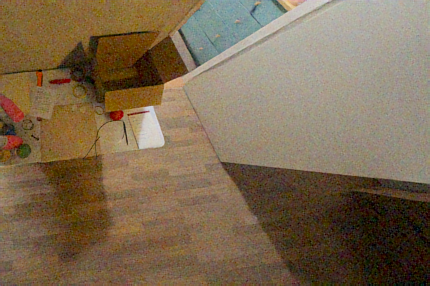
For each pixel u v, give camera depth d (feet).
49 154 2.529
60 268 3.685
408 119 1.992
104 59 2.789
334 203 4.185
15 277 3.626
